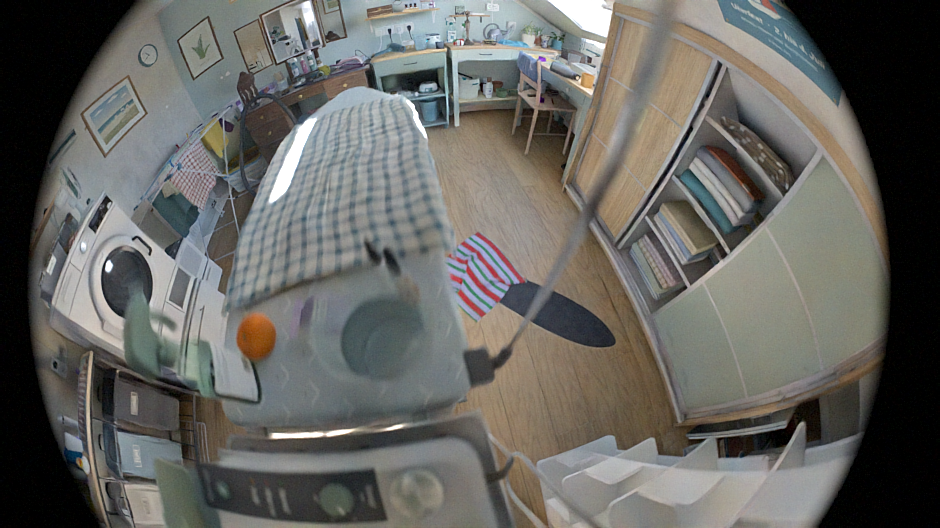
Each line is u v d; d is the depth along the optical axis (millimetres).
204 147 1152
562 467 869
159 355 127
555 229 1519
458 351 308
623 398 1027
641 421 959
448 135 2076
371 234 394
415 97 1800
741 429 515
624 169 1075
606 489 581
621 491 549
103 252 301
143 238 581
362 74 1411
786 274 336
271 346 292
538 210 1597
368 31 1352
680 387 897
